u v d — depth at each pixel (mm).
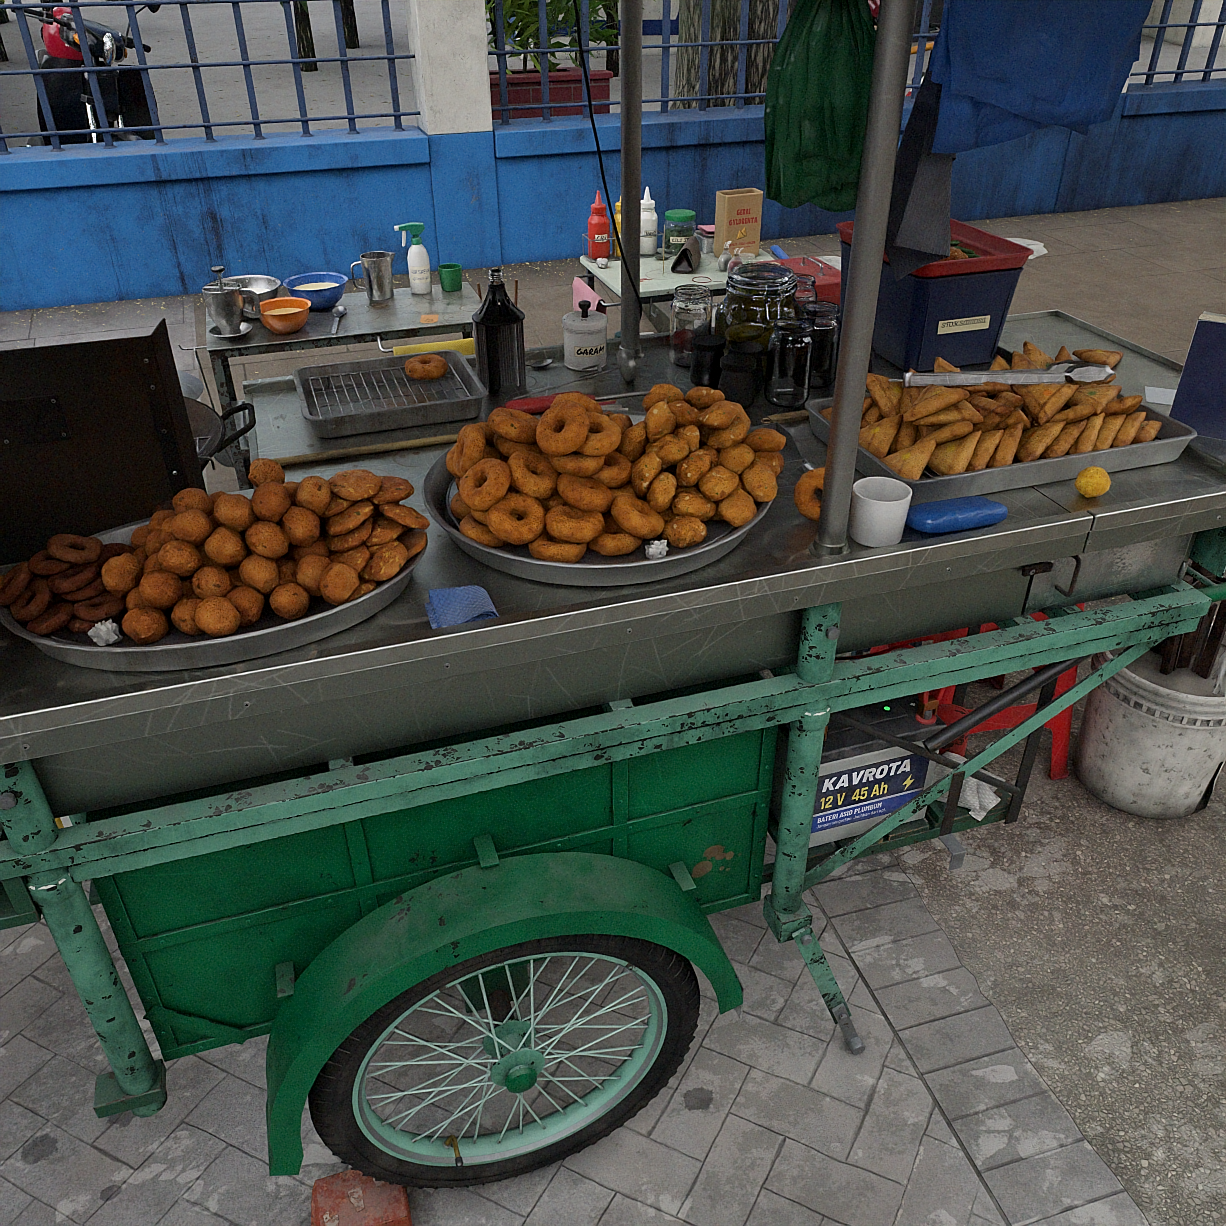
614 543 1213
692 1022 1561
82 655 1071
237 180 4556
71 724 1032
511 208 4981
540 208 5023
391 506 1180
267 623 1113
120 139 4925
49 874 1152
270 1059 1387
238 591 1096
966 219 5775
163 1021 1385
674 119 5022
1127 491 1417
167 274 4665
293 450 1550
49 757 1132
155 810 1185
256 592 1104
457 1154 1548
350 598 1133
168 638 1091
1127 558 1505
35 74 4261
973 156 5589
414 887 1411
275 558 1123
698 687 1467
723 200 3284
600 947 1397
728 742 1454
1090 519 1325
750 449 1290
